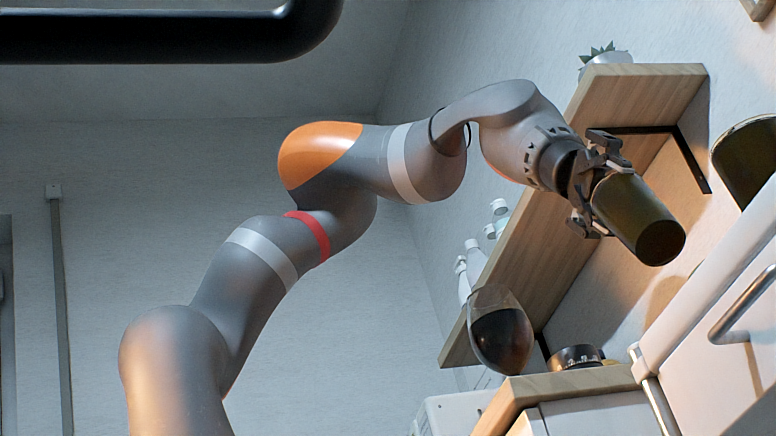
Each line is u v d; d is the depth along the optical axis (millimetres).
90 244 2666
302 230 1677
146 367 1464
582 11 1928
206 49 255
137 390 1459
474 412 1758
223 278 1623
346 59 2965
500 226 2012
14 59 243
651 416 1129
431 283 2795
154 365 1463
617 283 1862
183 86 2899
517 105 1455
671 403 952
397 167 1597
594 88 1526
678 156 1659
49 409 2364
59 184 2724
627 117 1606
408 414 2568
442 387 2639
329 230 1712
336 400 2546
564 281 2002
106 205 2753
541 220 1797
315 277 2762
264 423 2464
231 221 2814
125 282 2619
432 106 2712
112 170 2830
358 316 2715
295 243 1655
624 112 1593
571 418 1104
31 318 2497
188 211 2802
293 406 2510
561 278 1989
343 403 2546
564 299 2062
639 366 987
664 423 957
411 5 2824
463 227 2553
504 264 1892
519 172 1452
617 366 1145
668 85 1563
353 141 1648
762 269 797
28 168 2770
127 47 249
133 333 1506
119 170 2835
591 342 1966
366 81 3062
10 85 2743
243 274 1609
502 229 2003
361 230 1768
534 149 1418
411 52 2845
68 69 2745
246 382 2521
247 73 2916
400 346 2687
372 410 2552
